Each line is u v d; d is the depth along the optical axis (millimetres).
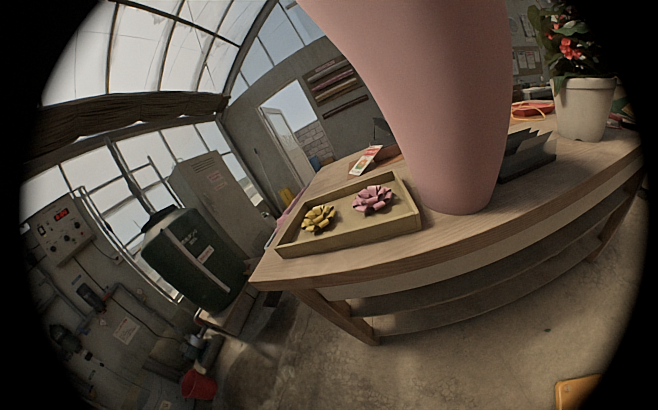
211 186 1344
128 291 523
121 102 430
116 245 549
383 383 423
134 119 661
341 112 1912
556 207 85
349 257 197
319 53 1458
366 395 400
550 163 109
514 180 140
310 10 80
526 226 110
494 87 58
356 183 328
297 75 1655
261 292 1298
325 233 261
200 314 1007
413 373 409
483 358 305
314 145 5072
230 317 894
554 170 98
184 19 458
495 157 97
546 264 295
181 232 788
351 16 65
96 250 375
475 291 279
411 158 159
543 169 114
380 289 271
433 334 509
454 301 473
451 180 133
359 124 1977
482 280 284
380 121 541
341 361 581
